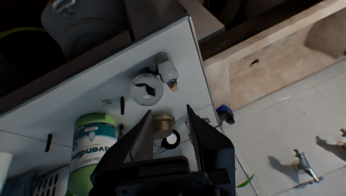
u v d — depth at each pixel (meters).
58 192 0.522
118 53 0.305
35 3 0.858
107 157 0.100
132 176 0.093
